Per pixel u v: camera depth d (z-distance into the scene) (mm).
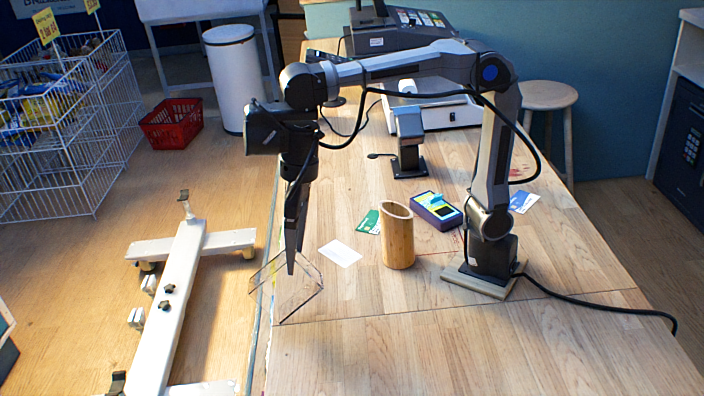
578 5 2439
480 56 775
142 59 5642
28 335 2325
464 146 1479
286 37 3561
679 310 2120
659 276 2289
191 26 5536
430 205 1204
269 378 876
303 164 799
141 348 1933
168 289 2152
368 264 1095
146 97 4671
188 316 2340
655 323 900
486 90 796
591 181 2950
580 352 864
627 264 2370
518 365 854
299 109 751
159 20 3909
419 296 1005
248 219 2934
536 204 1219
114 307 2430
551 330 908
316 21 2416
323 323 969
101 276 2628
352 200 1301
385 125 1635
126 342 2241
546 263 1050
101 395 1833
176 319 2042
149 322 2041
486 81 790
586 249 1074
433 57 771
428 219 1187
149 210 3103
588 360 850
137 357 1898
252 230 2574
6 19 5393
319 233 1200
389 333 935
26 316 2430
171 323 2027
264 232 2819
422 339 917
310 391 848
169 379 2058
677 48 2523
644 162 2912
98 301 2474
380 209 1016
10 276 2691
